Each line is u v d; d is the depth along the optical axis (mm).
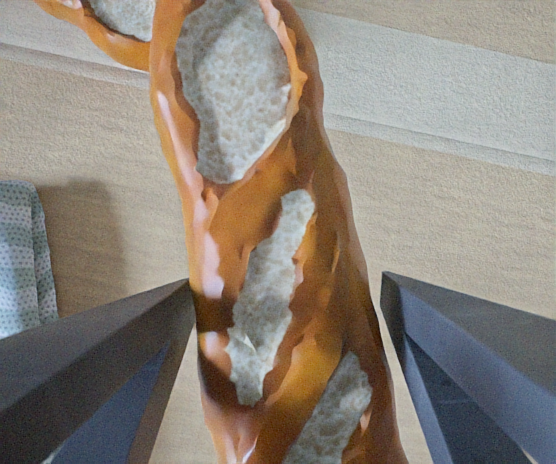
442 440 83
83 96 189
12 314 165
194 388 182
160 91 98
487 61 200
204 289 96
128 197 187
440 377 93
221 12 100
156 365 92
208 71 99
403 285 100
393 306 107
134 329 80
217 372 96
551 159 199
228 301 94
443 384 91
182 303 104
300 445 95
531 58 202
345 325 96
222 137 99
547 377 55
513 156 198
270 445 92
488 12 202
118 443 80
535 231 196
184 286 105
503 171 197
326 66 196
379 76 197
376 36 198
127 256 185
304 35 103
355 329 98
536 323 73
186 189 99
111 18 172
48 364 60
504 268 194
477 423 86
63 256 183
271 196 95
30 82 188
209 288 96
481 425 85
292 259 96
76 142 187
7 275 167
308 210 96
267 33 101
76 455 79
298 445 95
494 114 199
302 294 95
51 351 64
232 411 96
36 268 177
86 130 188
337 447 96
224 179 99
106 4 171
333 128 194
